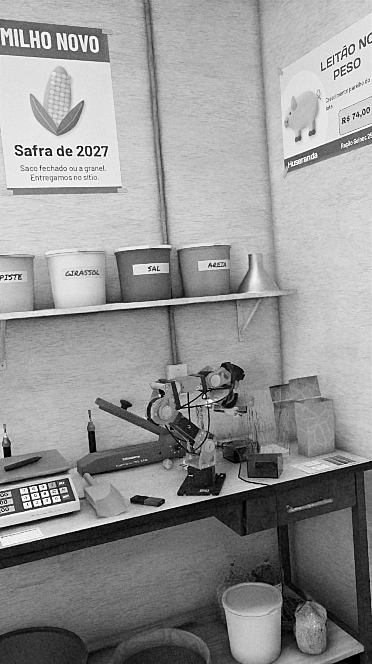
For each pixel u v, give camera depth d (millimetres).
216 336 2382
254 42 2410
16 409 2073
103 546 2218
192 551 2369
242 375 1914
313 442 2051
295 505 1872
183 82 2289
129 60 2199
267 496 1828
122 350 2223
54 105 2091
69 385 2146
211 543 2403
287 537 2459
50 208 2098
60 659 1943
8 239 2044
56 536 1540
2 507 1621
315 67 2112
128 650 2046
